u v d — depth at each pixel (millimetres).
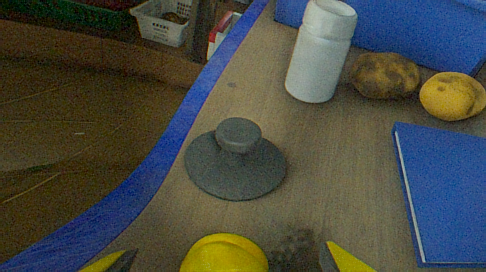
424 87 414
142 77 1383
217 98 306
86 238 179
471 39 533
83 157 1046
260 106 324
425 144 355
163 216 195
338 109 370
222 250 162
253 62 376
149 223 189
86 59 1312
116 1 1364
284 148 294
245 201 236
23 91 1193
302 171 282
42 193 963
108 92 1261
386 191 302
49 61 1303
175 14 1548
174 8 1573
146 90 1343
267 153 273
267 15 480
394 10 486
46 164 1019
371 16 486
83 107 1183
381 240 259
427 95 405
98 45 1294
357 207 275
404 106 430
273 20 475
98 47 1297
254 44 406
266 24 458
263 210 237
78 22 1311
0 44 1268
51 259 173
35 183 980
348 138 338
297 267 213
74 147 1066
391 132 372
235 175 241
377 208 282
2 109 1134
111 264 94
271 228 228
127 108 1232
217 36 1439
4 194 955
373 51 521
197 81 310
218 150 251
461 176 336
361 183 298
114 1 1366
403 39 514
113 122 1164
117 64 1338
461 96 403
